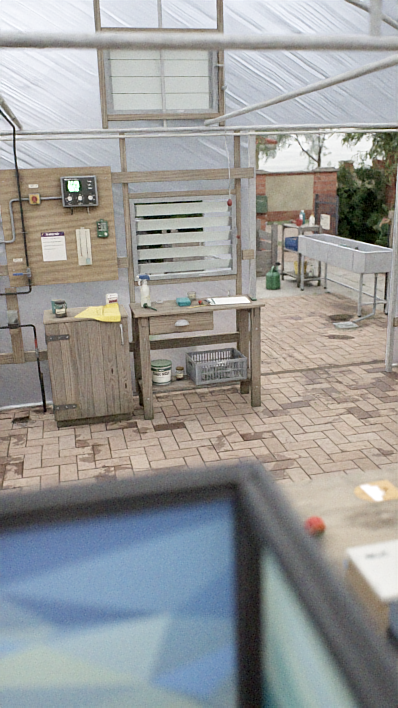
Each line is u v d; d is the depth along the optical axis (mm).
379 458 3692
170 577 688
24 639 670
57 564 652
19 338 4374
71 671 695
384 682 383
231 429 4174
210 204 4460
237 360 4430
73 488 621
